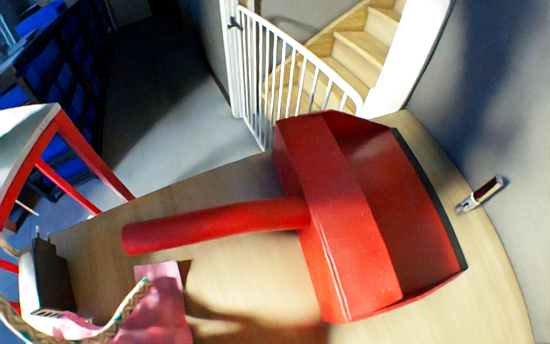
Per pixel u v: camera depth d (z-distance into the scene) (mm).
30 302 128
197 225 147
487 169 203
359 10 1017
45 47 828
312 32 1140
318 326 176
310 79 1270
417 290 172
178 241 146
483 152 202
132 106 1687
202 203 235
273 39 1115
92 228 223
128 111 1659
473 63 165
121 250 212
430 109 268
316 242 164
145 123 1570
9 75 516
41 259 156
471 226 209
